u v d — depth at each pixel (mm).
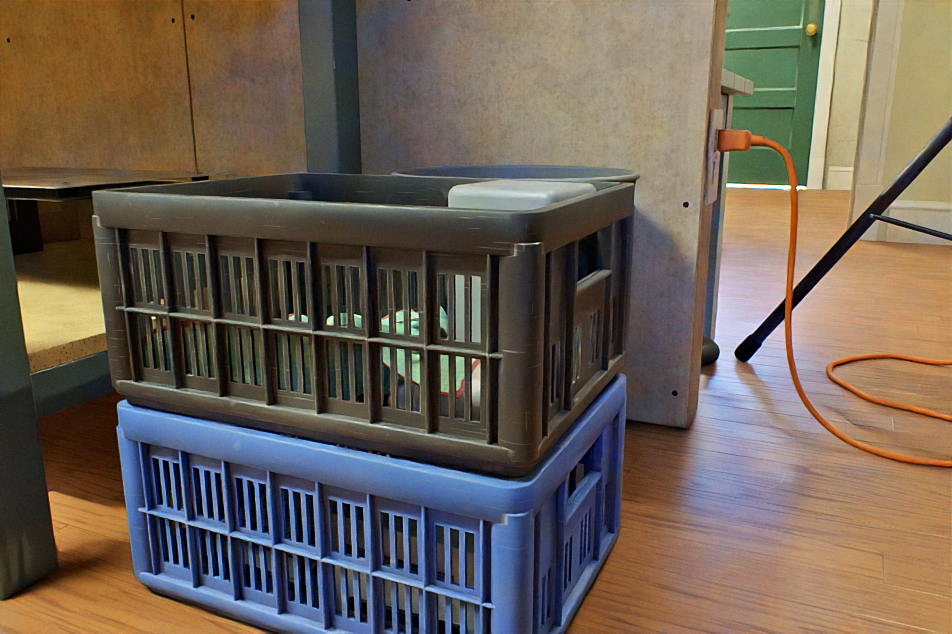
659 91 928
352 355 520
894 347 1396
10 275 626
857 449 957
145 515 638
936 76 2506
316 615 585
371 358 509
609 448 690
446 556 521
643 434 1003
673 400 1005
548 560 558
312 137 1026
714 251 1356
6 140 1431
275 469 560
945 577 687
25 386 648
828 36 4595
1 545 643
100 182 852
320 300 521
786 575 690
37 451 664
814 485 862
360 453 531
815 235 2806
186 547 704
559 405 540
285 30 1127
